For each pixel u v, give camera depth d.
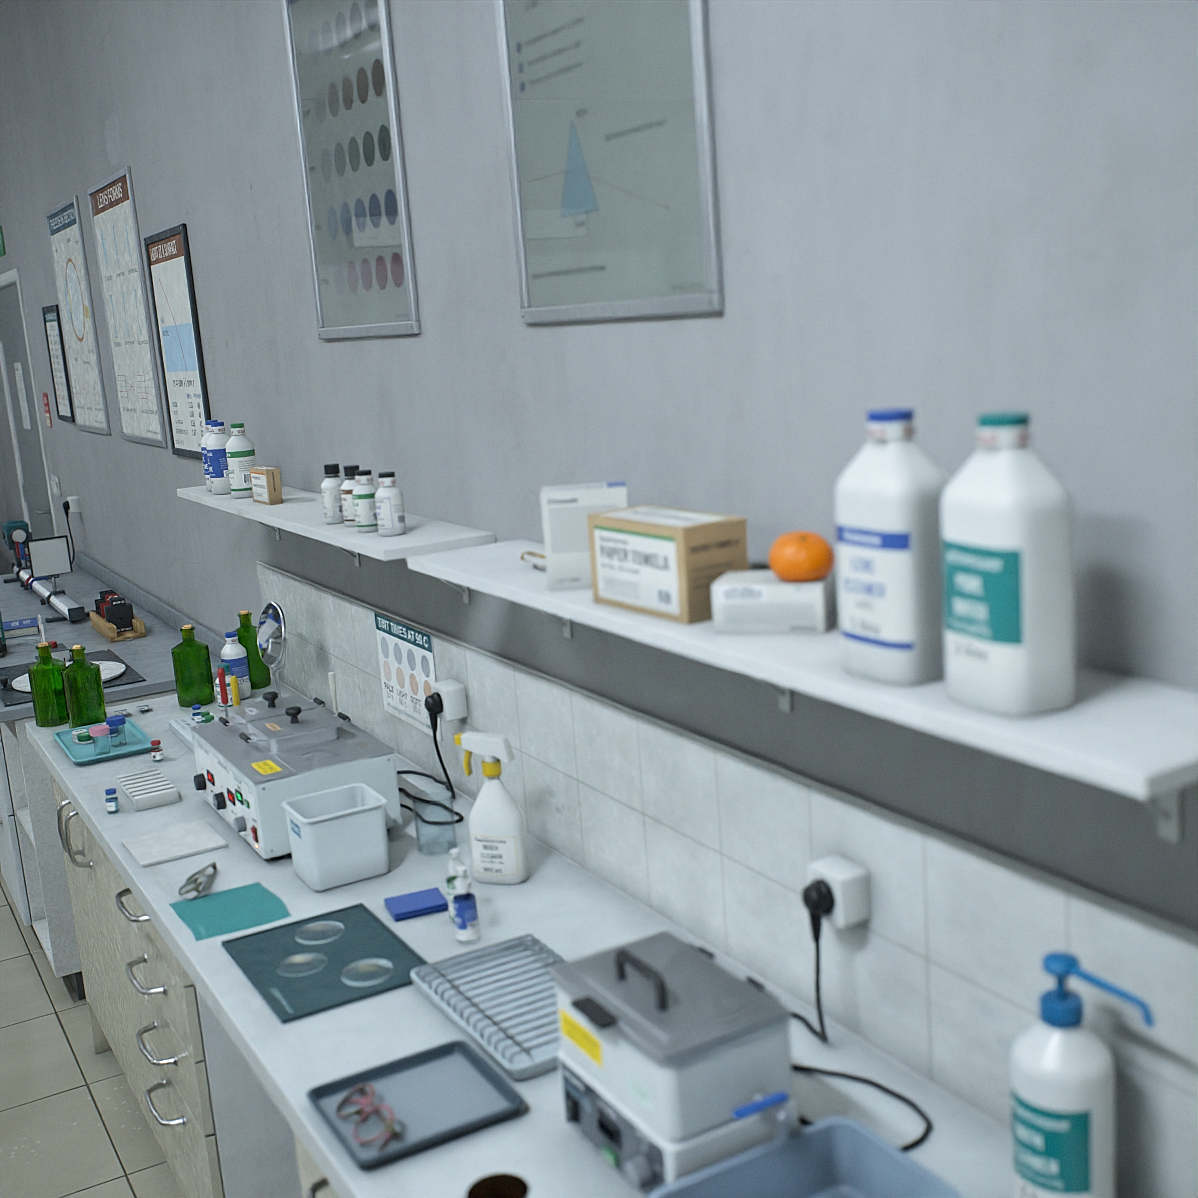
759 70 1.596
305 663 3.457
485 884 2.264
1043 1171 1.292
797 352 1.618
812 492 1.635
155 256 4.124
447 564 2.132
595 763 2.196
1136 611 1.259
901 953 1.610
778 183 1.599
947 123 1.362
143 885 2.368
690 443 1.841
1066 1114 1.272
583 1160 1.509
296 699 2.773
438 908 2.168
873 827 1.618
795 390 1.632
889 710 1.262
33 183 5.709
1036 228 1.288
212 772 2.641
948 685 1.244
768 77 1.584
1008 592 1.155
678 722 1.981
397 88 2.464
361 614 3.039
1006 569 1.153
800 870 1.759
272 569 3.575
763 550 1.738
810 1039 1.719
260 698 3.528
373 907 2.207
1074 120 1.232
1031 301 1.307
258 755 2.527
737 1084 1.377
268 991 1.943
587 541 1.851
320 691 3.387
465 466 2.471
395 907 2.167
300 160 2.912
